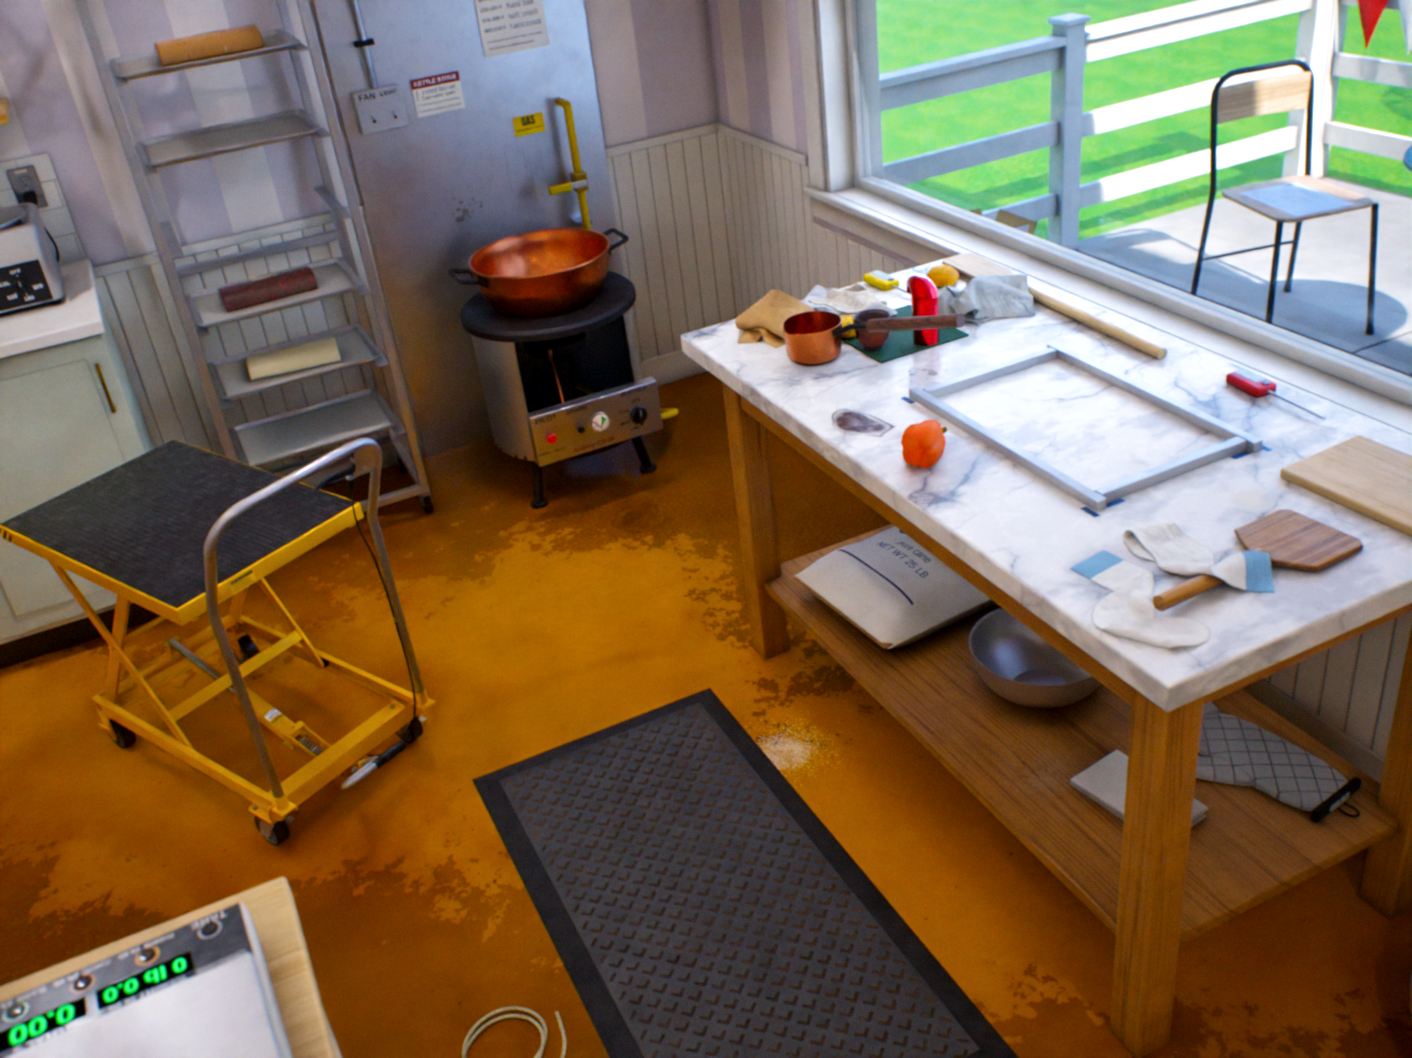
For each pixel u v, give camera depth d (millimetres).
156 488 2958
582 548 3758
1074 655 1952
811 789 2780
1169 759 1819
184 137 3608
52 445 3302
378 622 3543
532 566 3703
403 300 4141
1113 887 2167
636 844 2681
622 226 4371
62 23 3451
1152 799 1864
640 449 4085
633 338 3931
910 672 2725
